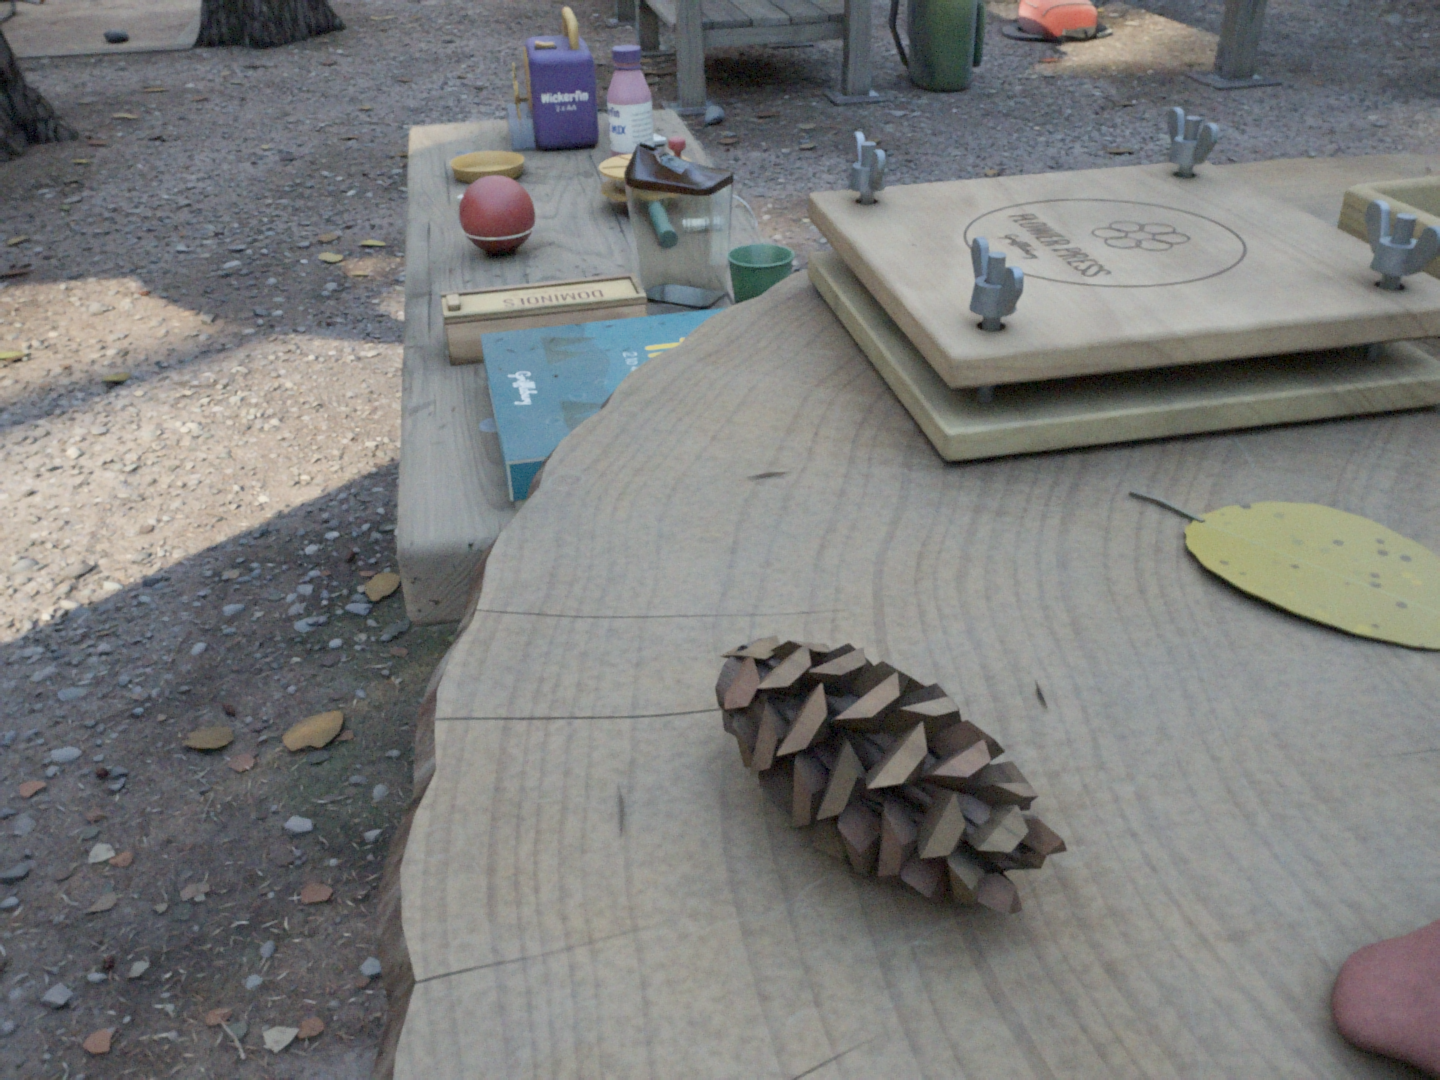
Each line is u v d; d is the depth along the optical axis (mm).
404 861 280
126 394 2311
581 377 1094
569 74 1844
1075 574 369
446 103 4205
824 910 264
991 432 418
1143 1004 243
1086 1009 243
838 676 270
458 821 290
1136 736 309
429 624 993
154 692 1561
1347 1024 231
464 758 308
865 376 489
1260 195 533
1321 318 422
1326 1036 237
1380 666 330
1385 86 4081
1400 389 441
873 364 487
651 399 476
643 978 251
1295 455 427
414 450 1089
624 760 305
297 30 5157
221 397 2289
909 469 425
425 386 1200
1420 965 231
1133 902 265
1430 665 330
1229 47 4129
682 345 521
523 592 368
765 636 347
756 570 375
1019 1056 234
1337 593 355
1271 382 440
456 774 303
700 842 282
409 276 1460
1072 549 381
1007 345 408
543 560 382
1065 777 297
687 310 1349
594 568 378
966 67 4124
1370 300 432
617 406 473
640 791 296
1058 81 4265
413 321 1339
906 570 373
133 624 1692
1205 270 460
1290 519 387
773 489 416
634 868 276
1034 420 420
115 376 2368
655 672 334
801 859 277
